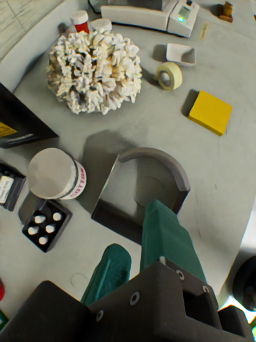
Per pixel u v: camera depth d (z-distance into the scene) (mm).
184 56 294
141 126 268
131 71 185
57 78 211
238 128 242
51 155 193
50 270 231
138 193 242
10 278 235
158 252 54
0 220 265
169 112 267
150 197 238
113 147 266
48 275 229
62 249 237
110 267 108
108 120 280
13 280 233
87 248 233
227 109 242
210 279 193
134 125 271
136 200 240
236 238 201
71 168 185
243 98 253
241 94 256
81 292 216
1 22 222
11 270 239
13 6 219
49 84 219
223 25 314
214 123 240
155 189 240
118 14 312
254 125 238
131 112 278
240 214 209
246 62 273
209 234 211
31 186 187
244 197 214
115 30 348
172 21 276
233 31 304
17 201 269
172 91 277
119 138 269
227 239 204
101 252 228
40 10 281
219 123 238
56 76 212
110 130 275
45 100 316
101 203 247
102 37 167
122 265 116
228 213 213
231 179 224
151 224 79
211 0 357
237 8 336
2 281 235
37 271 233
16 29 262
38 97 322
